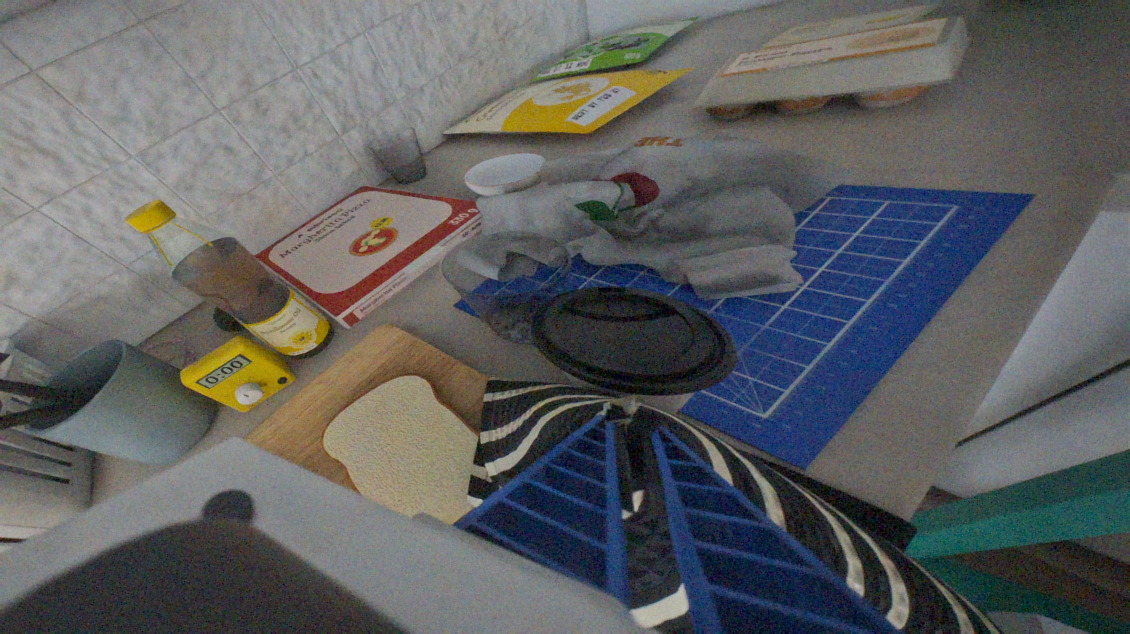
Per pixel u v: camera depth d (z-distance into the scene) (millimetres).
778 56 372
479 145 645
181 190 522
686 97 488
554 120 525
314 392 333
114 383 302
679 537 53
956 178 258
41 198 446
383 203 559
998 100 293
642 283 293
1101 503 243
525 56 749
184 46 457
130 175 483
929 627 109
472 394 267
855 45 334
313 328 370
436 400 264
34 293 482
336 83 573
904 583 111
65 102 422
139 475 359
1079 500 251
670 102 495
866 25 392
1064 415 353
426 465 231
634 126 485
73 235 478
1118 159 226
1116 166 224
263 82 520
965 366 183
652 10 712
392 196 566
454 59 666
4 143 410
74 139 439
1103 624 382
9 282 464
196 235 285
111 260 513
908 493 160
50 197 450
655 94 529
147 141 478
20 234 450
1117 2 320
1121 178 220
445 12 619
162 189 509
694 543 52
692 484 66
